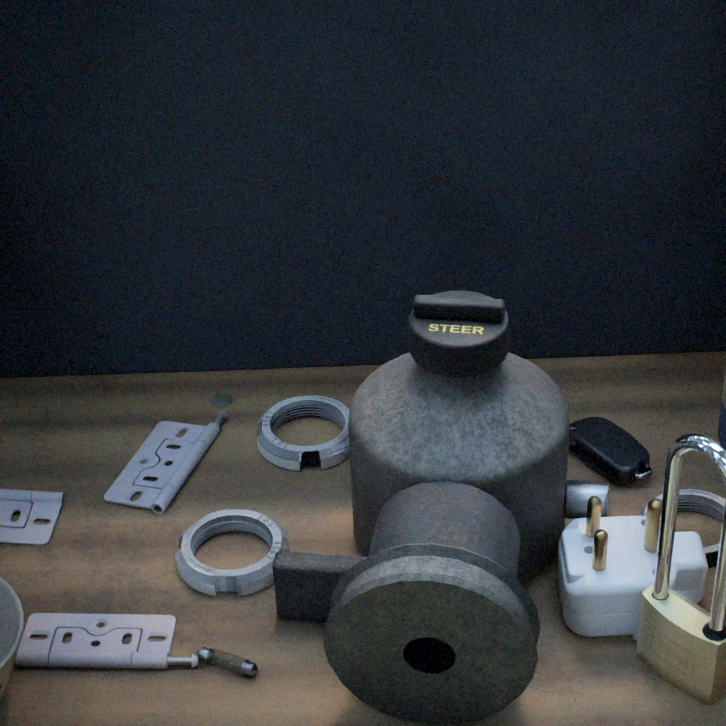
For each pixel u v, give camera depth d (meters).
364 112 0.915
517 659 0.732
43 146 0.905
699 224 0.976
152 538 0.868
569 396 0.985
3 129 0.897
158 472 0.910
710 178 0.960
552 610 0.830
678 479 0.741
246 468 0.920
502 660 0.734
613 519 0.836
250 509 0.891
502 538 0.770
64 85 0.887
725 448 0.935
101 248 0.944
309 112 0.911
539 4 0.890
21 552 0.854
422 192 0.946
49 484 0.903
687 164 0.953
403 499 0.780
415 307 0.792
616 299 0.999
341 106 0.911
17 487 0.900
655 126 0.937
